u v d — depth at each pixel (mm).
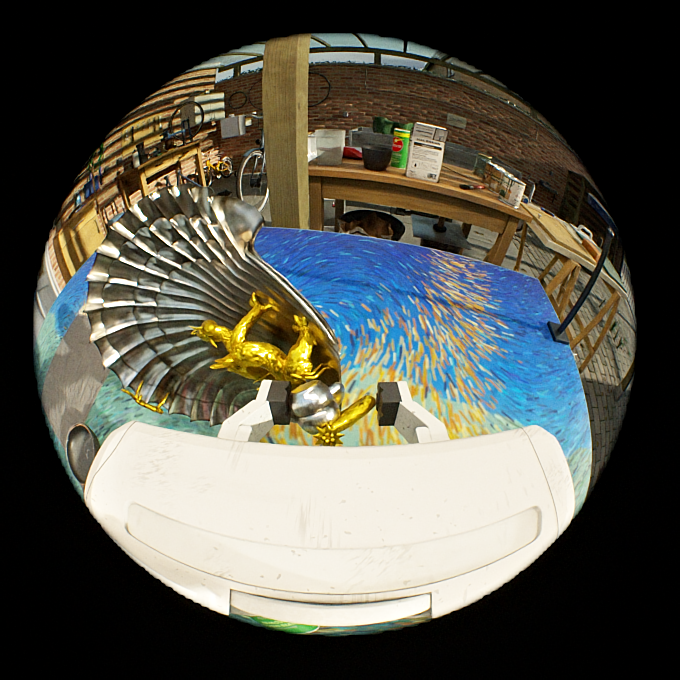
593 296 1917
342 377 396
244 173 3811
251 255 146
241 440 93
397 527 57
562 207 2691
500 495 60
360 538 55
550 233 780
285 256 610
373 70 2118
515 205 746
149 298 229
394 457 79
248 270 159
